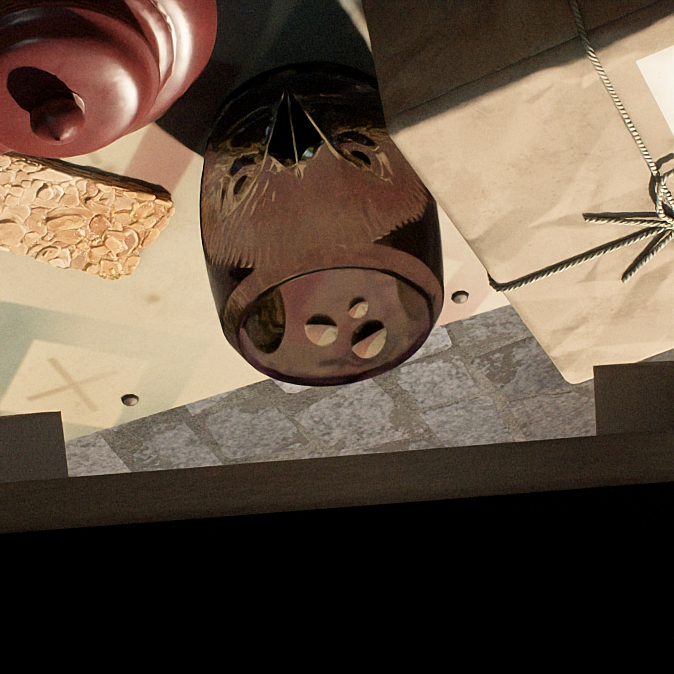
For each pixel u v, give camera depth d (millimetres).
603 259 617
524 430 2286
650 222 600
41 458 134
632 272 622
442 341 2111
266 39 616
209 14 541
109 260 693
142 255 701
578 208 593
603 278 626
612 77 545
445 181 574
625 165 579
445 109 549
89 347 745
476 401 2221
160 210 674
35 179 651
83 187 658
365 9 588
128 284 714
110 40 513
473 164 569
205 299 728
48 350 743
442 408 2224
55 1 507
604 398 134
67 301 718
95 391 770
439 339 2106
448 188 577
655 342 661
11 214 664
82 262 693
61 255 688
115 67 517
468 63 551
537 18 547
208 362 763
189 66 550
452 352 2133
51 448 136
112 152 652
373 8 585
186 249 701
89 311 725
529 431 2289
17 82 515
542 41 542
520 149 566
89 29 510
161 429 2185
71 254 688
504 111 551
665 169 583
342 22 614
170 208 673
